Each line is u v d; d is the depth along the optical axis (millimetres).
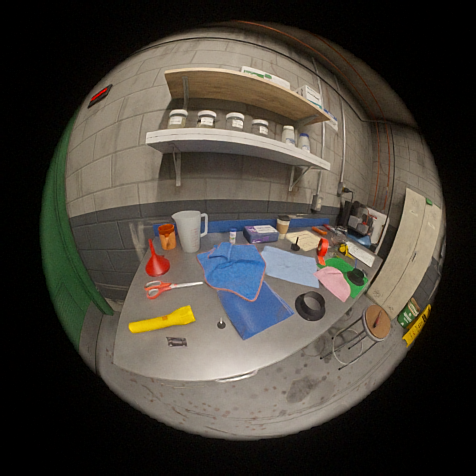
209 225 725
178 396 245
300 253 616
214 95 408
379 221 963
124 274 645
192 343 204
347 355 498
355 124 755
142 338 166
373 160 1097
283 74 413
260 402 298
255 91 371
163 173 538
